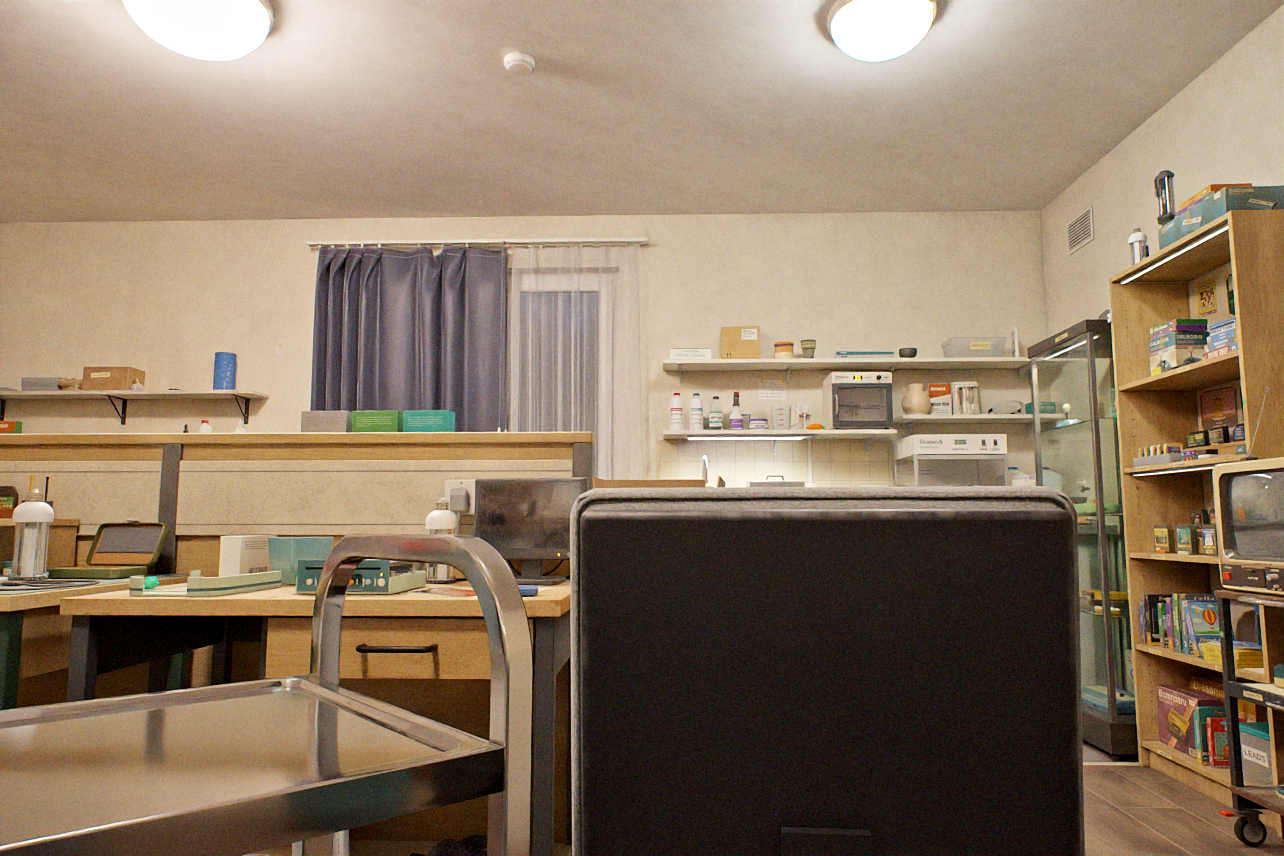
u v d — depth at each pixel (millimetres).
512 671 623
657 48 2980
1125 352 3159
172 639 1531
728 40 2930
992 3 2722
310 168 3986
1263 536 2190
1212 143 3082
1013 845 660
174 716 739
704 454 4199
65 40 2930
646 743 692
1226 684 2305
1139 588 3061
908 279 4497
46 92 3283
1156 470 2941
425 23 2831
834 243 4532
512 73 3075
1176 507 3089
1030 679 662
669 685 691
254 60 3057
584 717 699
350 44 2955
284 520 1777
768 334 4488
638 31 2877
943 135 3647
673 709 690
